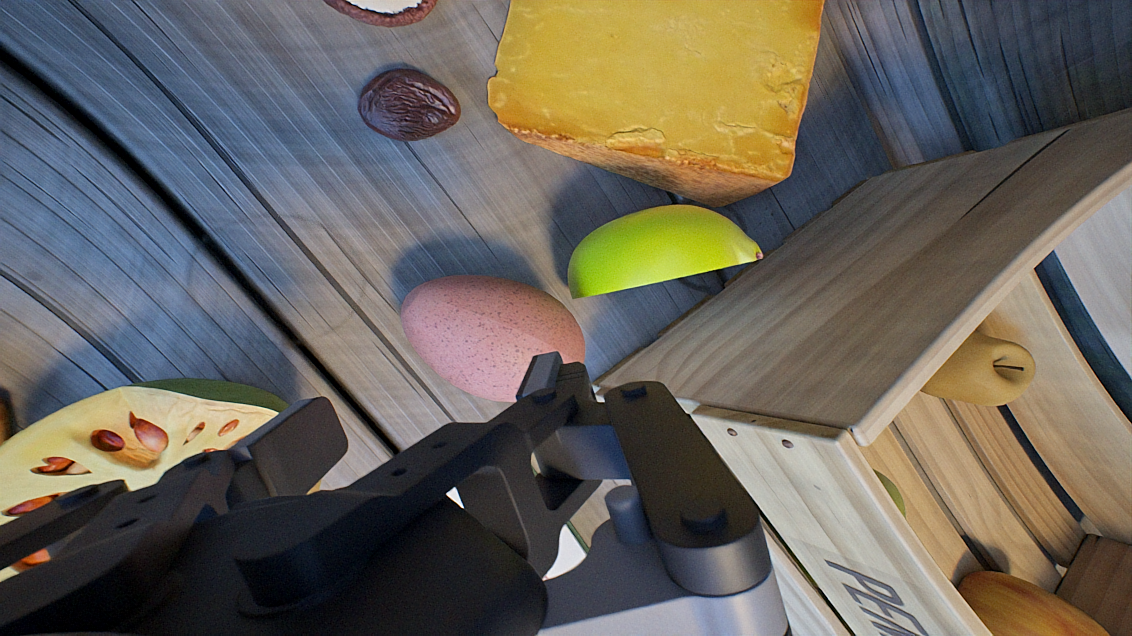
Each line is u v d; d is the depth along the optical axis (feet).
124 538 0.278
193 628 0.240
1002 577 1.393
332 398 0.818
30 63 0.705
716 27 1.003
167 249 0.735
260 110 0.789
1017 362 1.279
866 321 0.757
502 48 0.945
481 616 0.208
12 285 0.676
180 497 0.331
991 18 1.241
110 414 0.610
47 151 0.694
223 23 0.775
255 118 0.786
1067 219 0.780
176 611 0.255
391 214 0.865
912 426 1.385
